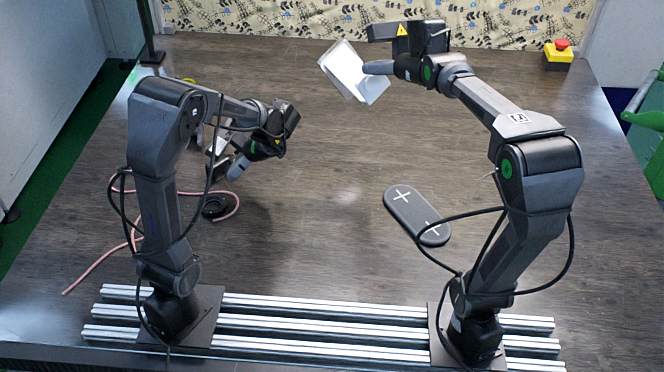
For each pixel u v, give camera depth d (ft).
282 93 4.955
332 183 4.124
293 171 4.210
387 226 3.825
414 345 3.166
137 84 2.393
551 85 5.154
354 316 3.276
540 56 5.530
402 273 3.536
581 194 4.103
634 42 6.300
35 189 7.645
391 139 4.518
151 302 2.902
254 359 3.080
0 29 6.527
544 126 2.177
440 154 4.396
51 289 3.383
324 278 3.492
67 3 8.055
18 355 3.073
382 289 3.442
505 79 5.209
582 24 5.365
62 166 7.997
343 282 3.474
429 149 4.437
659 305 3.405
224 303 3.282
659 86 9.904
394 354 3.061
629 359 3.134
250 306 3.297
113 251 3.599
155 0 5.416
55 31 7.762
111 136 4.460
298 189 4.069
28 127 7.212
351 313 3.256
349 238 3.738
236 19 5.599
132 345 3.124
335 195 4.033
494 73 5.281
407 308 3.266
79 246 3.632
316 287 3.441
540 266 3.603
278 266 3.552
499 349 3.060
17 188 7.030
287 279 3.480
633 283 3.522
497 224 2.190
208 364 3.062
